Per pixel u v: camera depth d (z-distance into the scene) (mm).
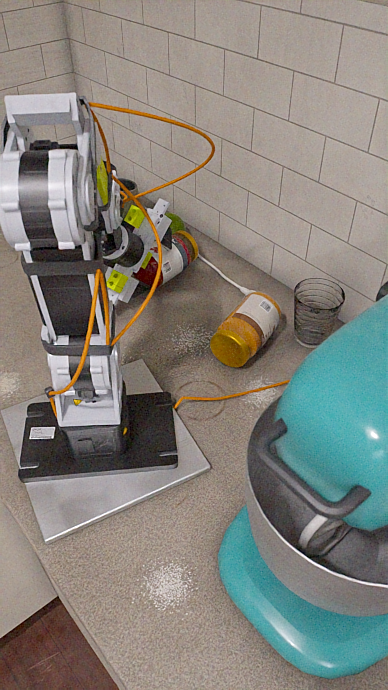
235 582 565
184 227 1057
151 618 571
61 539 638
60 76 1224
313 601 464
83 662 1346
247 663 538
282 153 851
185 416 774
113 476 688
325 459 351
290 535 579
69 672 1329
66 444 678
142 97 1073
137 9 958
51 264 511
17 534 1087
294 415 361
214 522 653
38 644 1377
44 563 617
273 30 753
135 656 543
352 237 819
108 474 688
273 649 547
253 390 802
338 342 372
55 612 1437
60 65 1209
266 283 1002
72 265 513
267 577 564
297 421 360
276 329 909
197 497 679
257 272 1028
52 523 640
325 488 367
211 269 1036
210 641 554
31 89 1196
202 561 617
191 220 1141
